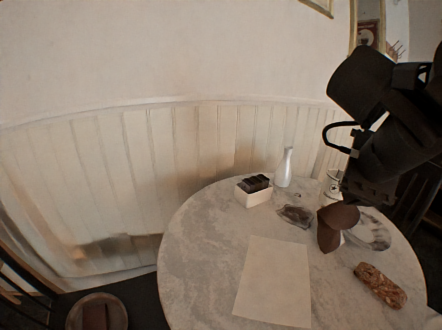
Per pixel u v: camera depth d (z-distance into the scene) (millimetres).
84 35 352
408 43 1002
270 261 292
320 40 634
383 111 118
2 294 423
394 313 142
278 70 630
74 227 581
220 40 505
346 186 189
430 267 641
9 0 177
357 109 126
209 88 568
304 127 819
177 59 488
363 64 112
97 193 569
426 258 725
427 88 62
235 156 732
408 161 96
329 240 278
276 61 610
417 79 72
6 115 330
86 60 387
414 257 223
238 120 665
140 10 379
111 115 486
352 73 118
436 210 1023
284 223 386
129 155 564
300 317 188
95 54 391
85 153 498
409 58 1073
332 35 644
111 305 393
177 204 724
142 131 546
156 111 537
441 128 70
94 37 367
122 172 576
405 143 88
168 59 479
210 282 257
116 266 750
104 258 703
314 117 819
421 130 79
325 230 282
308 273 259
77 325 305
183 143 620
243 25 504
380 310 159
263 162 808
